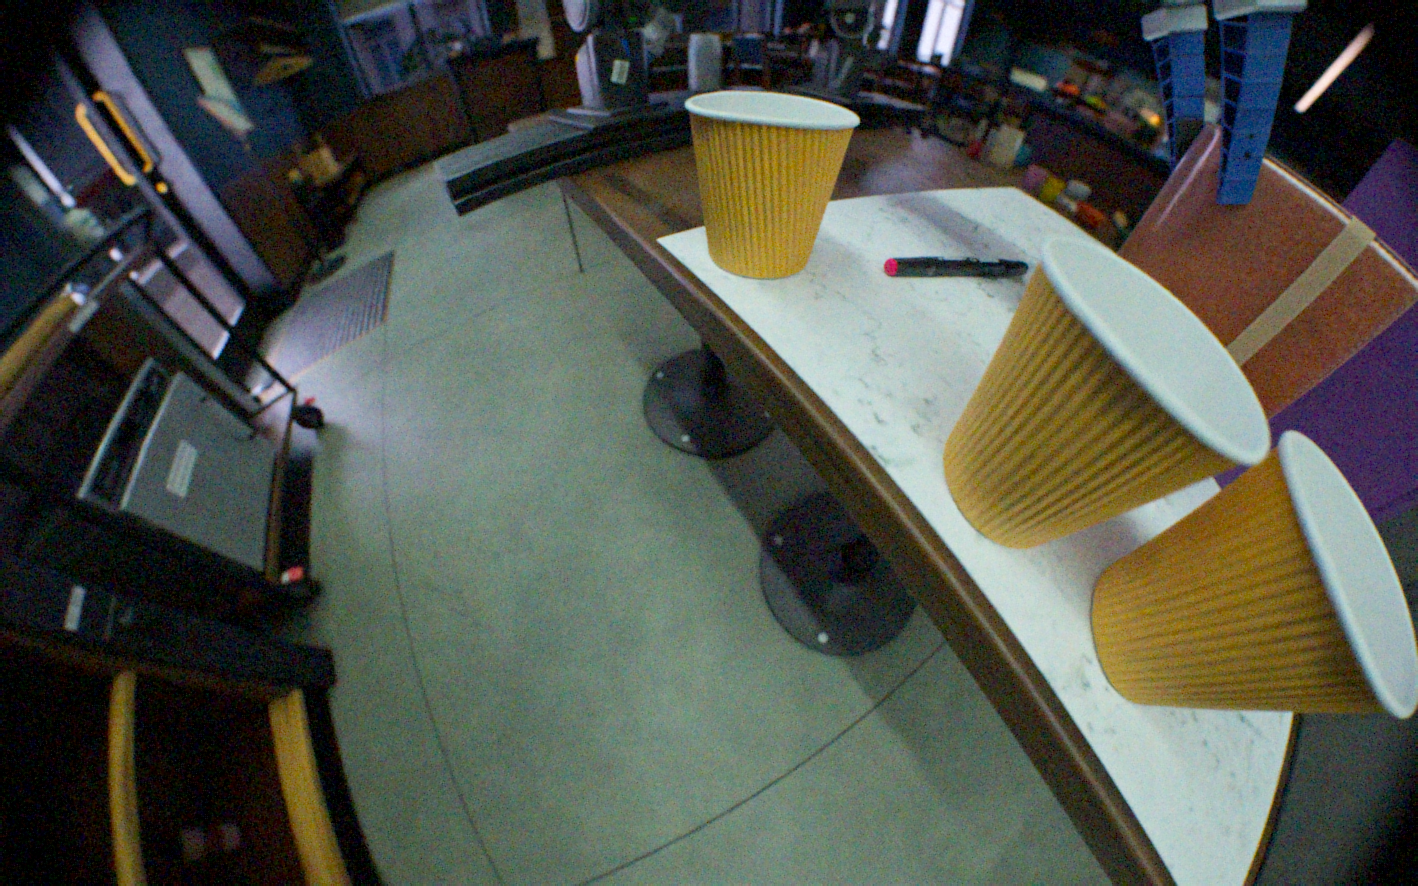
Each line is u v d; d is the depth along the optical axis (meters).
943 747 0.648
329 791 0.480
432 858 0.480
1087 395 0.070
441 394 1.140
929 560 0.132
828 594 0.811
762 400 0.197
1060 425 0.081
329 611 0.742
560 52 2.779
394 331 1.338
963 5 3.888
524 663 0.741
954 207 0.313
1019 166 1.268
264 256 1.299
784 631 0.801
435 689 0.685
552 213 1.847
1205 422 0.072
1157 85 3.059
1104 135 0.943
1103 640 0.102
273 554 0.644
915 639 0.783
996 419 0.107
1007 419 0.101
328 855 0.362
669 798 0.611
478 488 0.962
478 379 1.172
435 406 1.113
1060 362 0.076
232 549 0.525
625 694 0.722
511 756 0.630
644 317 1.324
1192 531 0.075
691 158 0.343
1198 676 0.061
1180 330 0.080
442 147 2.925
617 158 0.339
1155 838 0.062
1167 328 0.084
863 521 0.163
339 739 0.579
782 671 0.755
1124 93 3.644
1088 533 0.133
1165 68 0.069
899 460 0.151
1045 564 0.126
